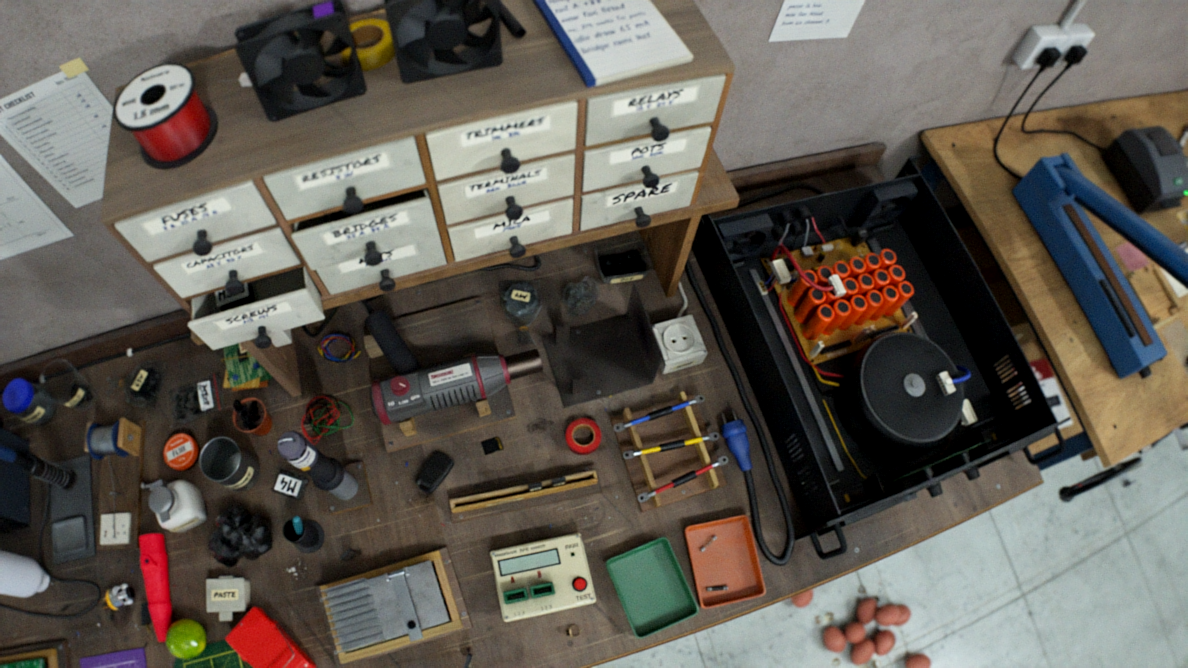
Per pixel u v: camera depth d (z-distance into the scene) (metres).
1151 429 1.039
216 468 1.035
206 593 0.949
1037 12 1.052
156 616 0.923
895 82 1.157
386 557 1.014
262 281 0.772
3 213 0.782
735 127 1.162
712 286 1.199
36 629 0.926
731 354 1.171
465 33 0.571
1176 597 1.686
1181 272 0.912
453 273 0.811
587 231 0.820
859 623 1.644
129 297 1.055
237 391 1.123
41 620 0.933
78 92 0.678
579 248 1.255
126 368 1.134
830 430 1.105
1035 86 1.287
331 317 1.181
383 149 0.587
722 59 0.626
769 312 1.188
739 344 1.144
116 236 0.562
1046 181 1.148
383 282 0.745
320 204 0.624
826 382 1.120
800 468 1.016
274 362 1.010
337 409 1.112
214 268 0.653
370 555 1.015
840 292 1.095
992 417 1.106
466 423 1.097
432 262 0.776
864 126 1.267
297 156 0.567
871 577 1.750
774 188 1.326
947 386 1.014
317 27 0.513
